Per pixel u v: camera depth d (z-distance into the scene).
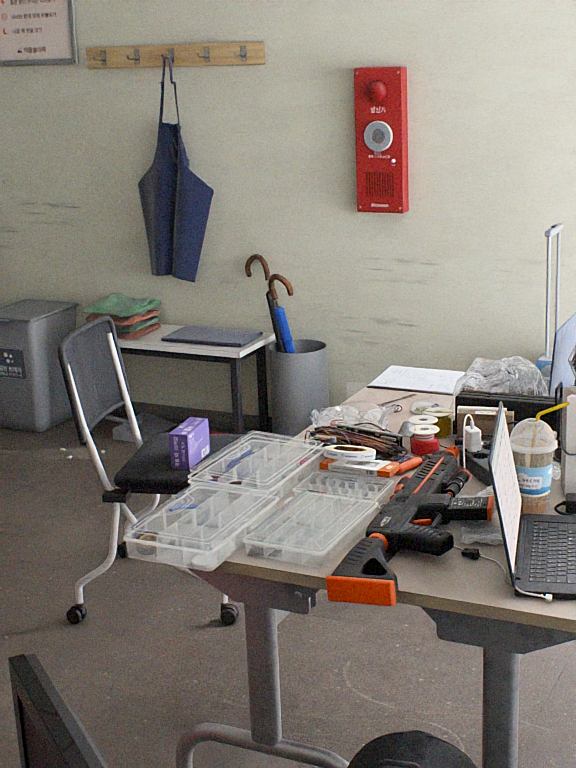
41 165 5.611
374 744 2.311
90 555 4.255
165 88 5.227
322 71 4.899
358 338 5.145
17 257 5.811
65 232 5.652
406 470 2.888
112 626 3.740
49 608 3.873
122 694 3.353
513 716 2.286
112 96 5.351
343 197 5.005
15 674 2.073
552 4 4.444
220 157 5.201
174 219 5.297
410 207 4.891
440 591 2.272
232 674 3.437
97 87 5.372
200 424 3.732
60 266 5.716
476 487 2.767
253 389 5.436
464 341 4.943
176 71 5.182
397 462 2.929
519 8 4.499
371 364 5.151
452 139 4.742
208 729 2.618
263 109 5.055
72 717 1.924
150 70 5.235
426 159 4.809
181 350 5.133
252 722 2.557
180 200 5.202
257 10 4.950
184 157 5.220
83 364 3.796
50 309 5.578
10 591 4.001
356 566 2.281
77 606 3.753
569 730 3.100
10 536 4.441
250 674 2.525
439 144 4.770
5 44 5.511
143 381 5.684
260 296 5.296
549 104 4.546
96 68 5.328
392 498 2.589
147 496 4.773
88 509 4.665
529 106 4.580
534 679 3.347
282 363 5.025
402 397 3.446
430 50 4.686
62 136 5.519
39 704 1.962
